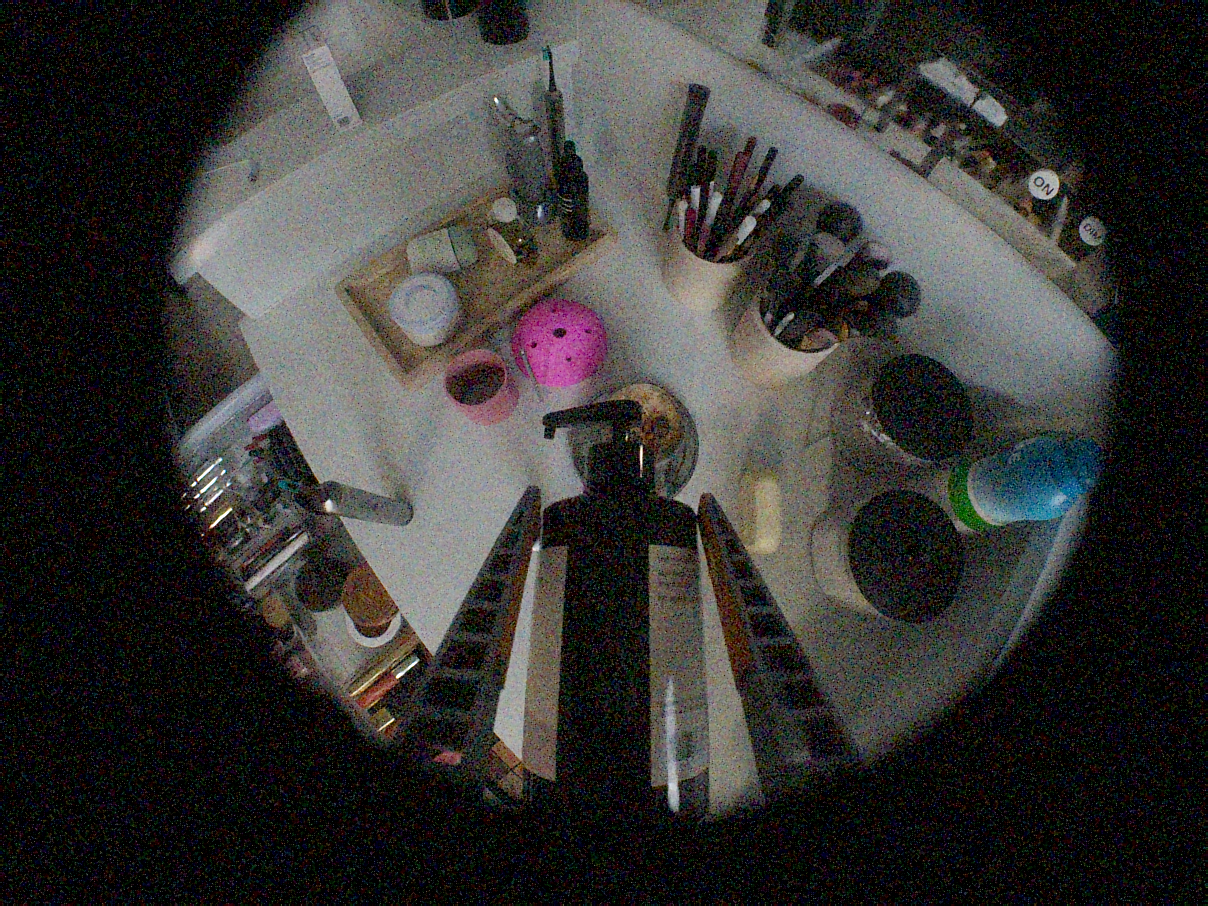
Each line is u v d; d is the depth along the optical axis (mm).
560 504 162
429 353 467
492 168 610
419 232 524
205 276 391
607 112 589
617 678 123
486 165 598
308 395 442
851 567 320
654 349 504
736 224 470
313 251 485
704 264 453
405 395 453
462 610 113
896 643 377
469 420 447
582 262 528
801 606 390
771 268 405
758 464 452
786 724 91
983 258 336
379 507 334
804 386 498
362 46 773
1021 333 346
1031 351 347
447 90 462
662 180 597
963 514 343
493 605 117
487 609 115
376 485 408
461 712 86
